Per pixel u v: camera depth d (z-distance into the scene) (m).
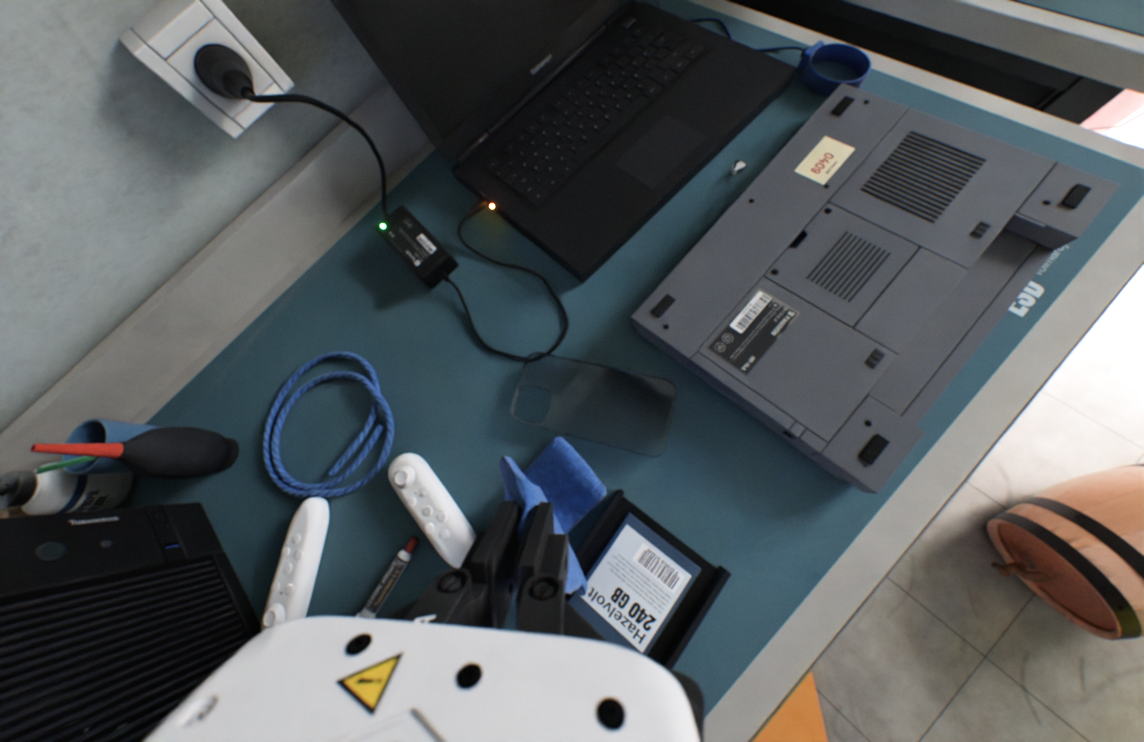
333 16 0.387
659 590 0.304
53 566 0.292
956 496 0.973
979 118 0.378
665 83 0.437
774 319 0.331
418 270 0.425
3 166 0.305
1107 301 0.314
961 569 0.930
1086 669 0.840
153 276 0.421
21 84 0.287
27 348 0.386
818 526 0.307
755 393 0.317
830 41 0.441
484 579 0.122
